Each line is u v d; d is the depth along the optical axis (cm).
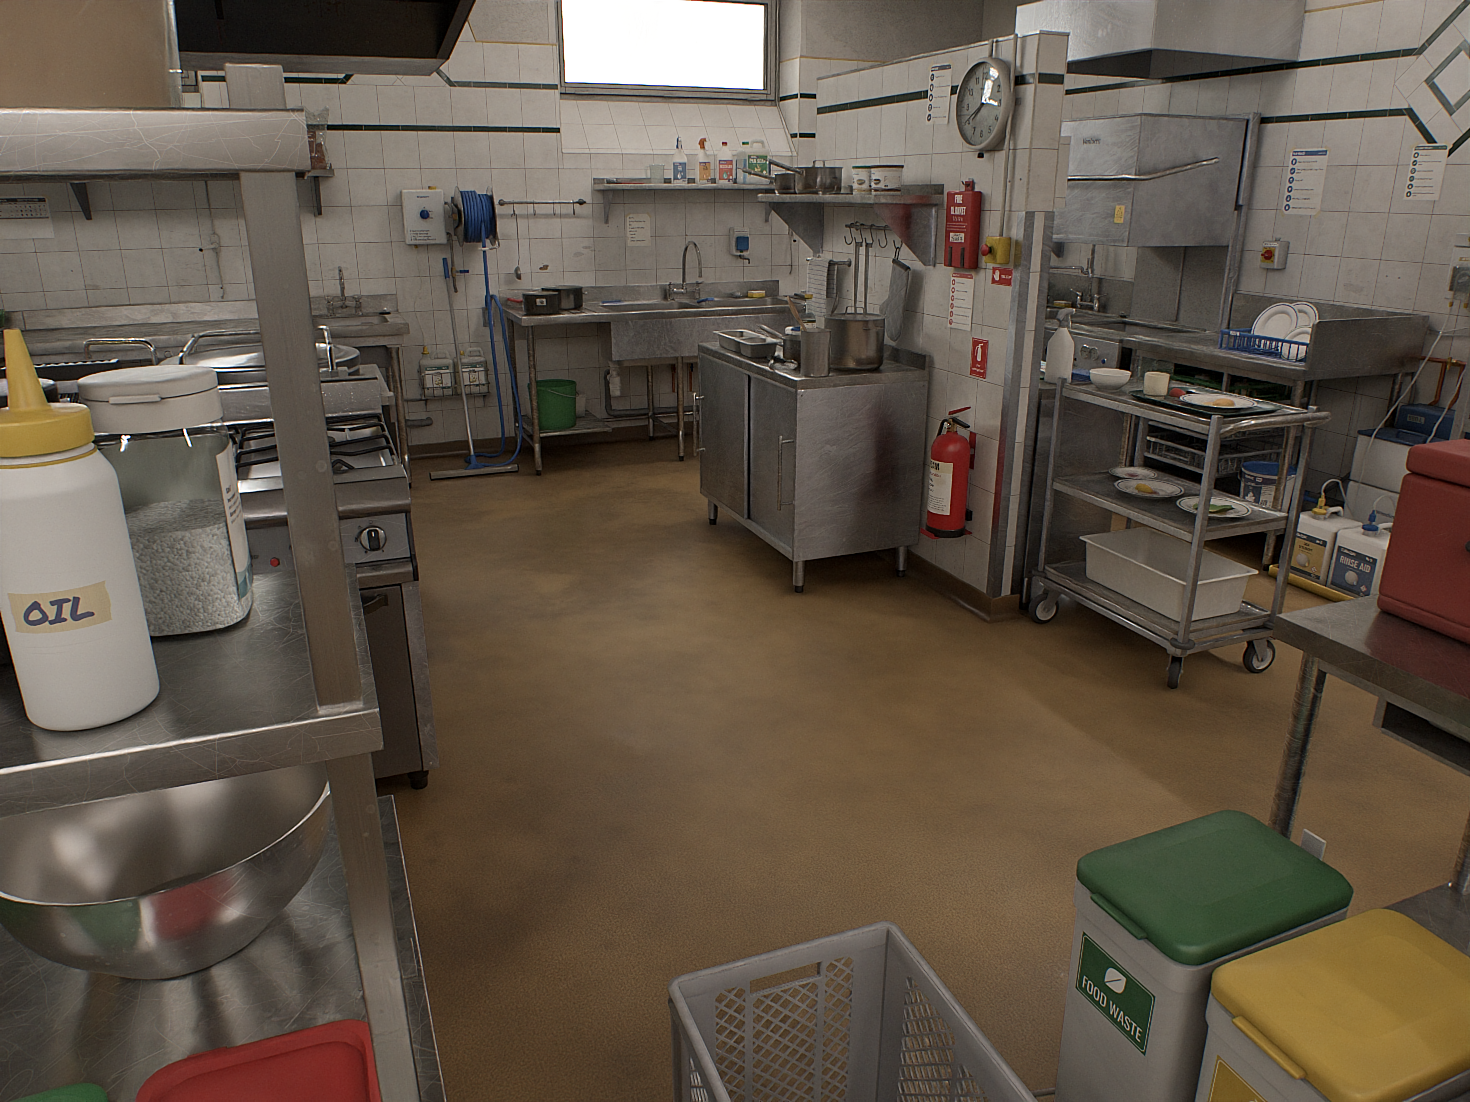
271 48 283.9
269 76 46.5
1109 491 357.4
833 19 643.9
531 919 229.8
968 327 380.4
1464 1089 119.2
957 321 386.5
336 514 53.8
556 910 232.8
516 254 615.2
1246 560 455.6
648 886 241.1
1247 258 512.7
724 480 470.8
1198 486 361.1
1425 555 156.9
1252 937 138.1
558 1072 189.1
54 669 52.6
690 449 652.8
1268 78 486.9
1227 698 330.3
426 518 514.8
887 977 171.0
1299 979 127.2
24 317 526.1
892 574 439.0
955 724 314.9
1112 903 145.8
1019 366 360.7
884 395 401.5
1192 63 527.4
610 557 459.5
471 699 330.4
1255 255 508.0
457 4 273.8
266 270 48.9
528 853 253.1
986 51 350.0
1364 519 429.6
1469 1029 119.4
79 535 51.5
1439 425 414.3
